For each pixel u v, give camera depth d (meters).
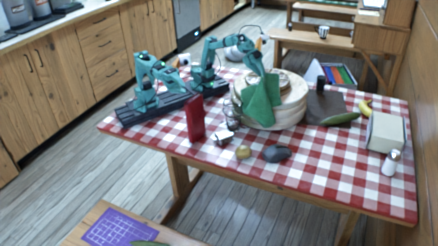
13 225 1.676
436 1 1.071
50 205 1.808
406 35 1.545
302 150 1.019
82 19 2.270
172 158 1.581
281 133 1.103
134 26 2.854
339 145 1.028
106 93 2.730
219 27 4.548
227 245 1.543
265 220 1.659
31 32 1.939
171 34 3.460
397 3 1.487
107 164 2.113
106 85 2.706
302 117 1.164
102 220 1.163
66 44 2.194
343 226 1.333
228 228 1.631
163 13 3.221
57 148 2.293
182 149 1.059
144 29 3.002
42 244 1.568
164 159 2.130
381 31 1.600
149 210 1.760
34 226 1.671
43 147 2.309
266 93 1.036
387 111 1.184
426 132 0.908
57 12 2.293
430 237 0.658
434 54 0.986
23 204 1.816
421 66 1.153
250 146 1.053
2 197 1.869
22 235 1.616
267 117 1.045
